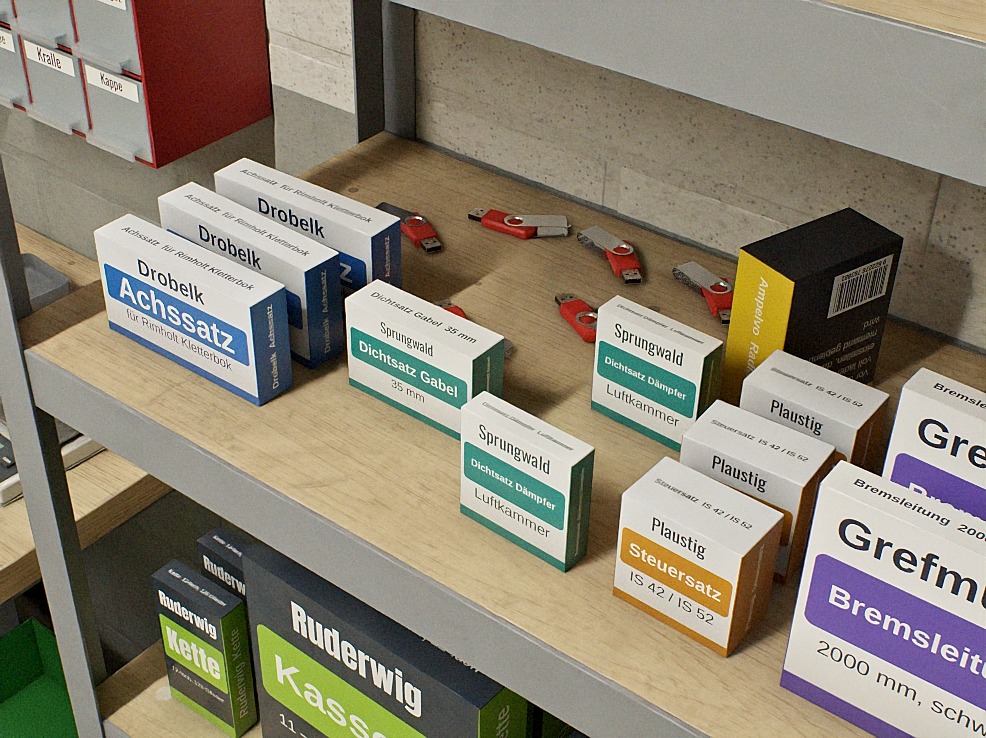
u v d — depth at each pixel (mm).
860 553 620
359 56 1126
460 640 754
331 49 1192
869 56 453
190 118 1194
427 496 804
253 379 859
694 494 701
